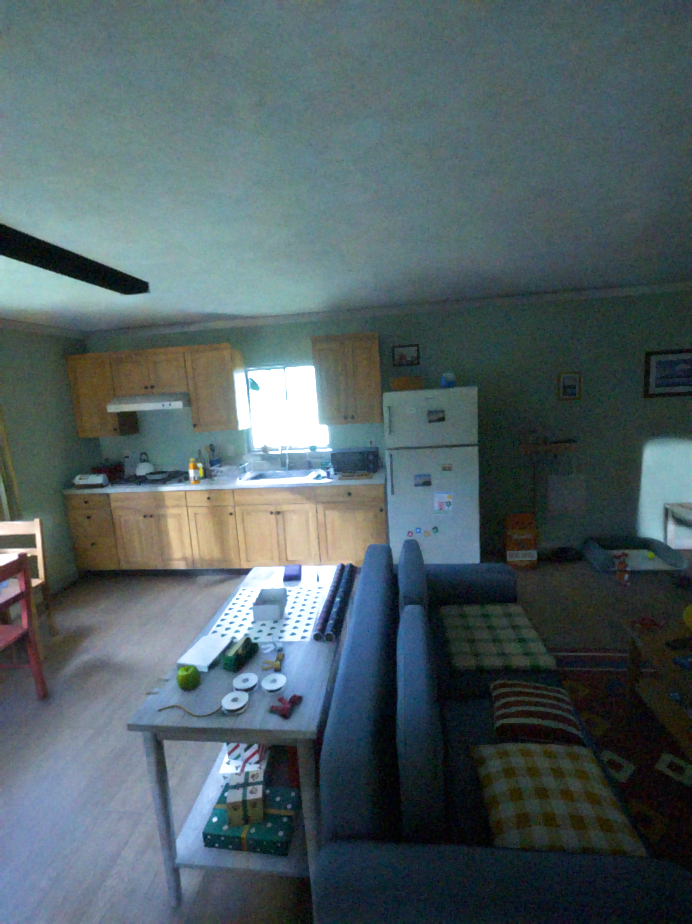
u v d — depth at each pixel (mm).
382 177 1593
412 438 3674
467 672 2006
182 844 1569
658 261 3105
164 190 1589
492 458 4380
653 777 1908
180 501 4167
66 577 4292
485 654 2090
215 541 4191
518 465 4361
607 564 3850
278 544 4131
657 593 3475
